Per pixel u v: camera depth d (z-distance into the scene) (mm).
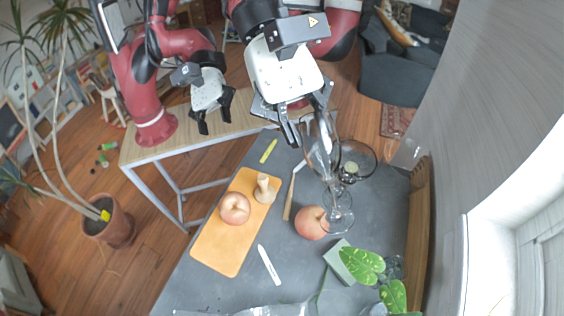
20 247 998
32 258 979
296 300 387
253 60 275
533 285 147
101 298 957
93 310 884
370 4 2189
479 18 297
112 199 1171
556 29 75
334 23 511
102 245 1211
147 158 736
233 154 1768
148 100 645
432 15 2904
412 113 2122
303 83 292
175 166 1695
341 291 395
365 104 2205
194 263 434
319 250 456
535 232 193
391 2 3026
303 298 389
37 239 1115
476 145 315
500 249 239
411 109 2169
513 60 198
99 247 1197
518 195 209
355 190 554
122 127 1936
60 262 1046
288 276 420
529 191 191
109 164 1718
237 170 601
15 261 692
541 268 147
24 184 544
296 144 302
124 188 1547
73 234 1228
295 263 439
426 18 2970
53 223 1258
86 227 1026
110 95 1725
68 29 1866
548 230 160
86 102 2424
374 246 454
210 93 499
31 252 1012
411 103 2140
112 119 2183
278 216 512
